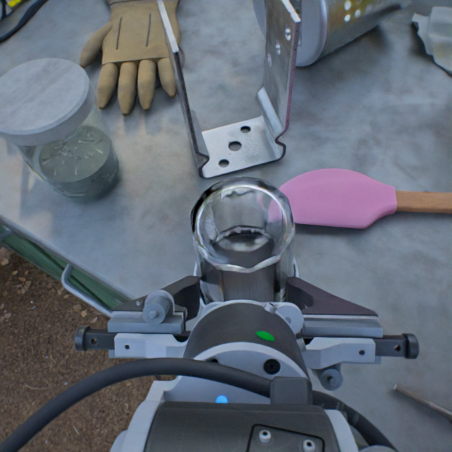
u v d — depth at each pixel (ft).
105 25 1.588
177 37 1.532
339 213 1.122
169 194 1.252
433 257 1.086
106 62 1.476
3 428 3.567
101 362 3.780
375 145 1.283
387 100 1.372
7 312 4.097
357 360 0.638
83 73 1.021
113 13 1.624
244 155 1.287
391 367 0.960
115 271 1.138
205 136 1.339
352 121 1.339
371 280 1.068
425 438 0.884
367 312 0.703
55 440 3.487
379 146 1.280
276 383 0.372
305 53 1.354
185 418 0.317
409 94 1.378
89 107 1.008
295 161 1.277
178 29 1.570
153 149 1.346
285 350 0.477
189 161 1.310
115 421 3.523
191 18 1.678
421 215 1.150
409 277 1.064
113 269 1.142
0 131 0.951
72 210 1.252
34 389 3.708
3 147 1.404
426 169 1.224
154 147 1.350
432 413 0.907
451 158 1.237
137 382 3.667
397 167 1.236
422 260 1.084
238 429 0.304
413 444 0.881
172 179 1.280
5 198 1.295
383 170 1.234
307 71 1.471
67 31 1.701
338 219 1.119
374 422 0.907
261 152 1.287
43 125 0.941
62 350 3.864
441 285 1.047
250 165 1.266
